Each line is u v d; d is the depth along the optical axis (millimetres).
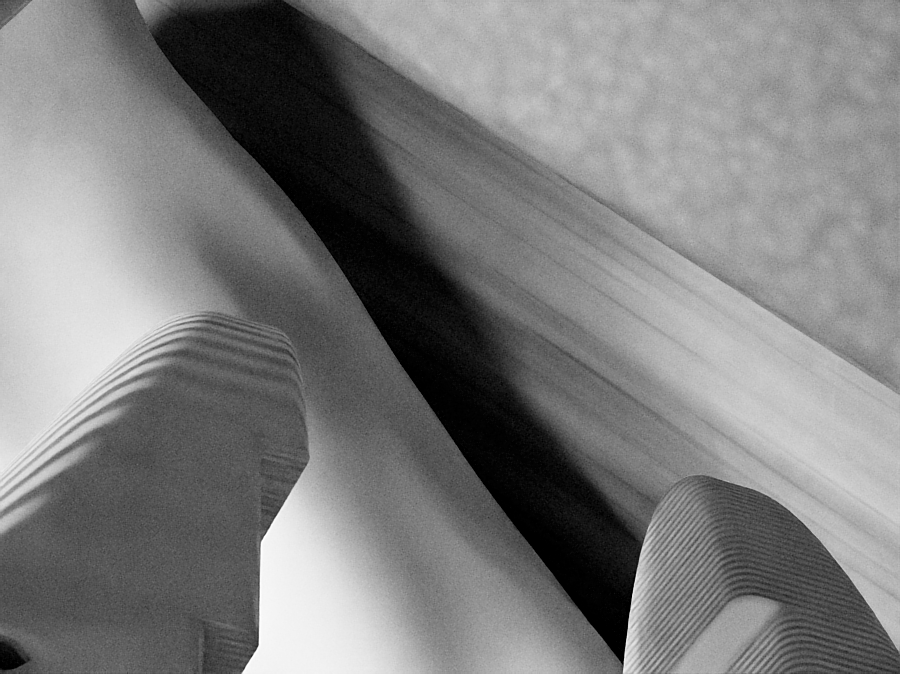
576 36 193
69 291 204
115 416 88
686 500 102
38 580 81
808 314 189
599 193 198
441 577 214
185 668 80
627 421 231
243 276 213
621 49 191
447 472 224
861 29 177
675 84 189
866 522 218
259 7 241
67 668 78
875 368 188
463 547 217
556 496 240
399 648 208
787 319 192
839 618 96
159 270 207
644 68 190
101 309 205
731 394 222
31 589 80
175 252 209
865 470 216
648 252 222
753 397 221
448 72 203
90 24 206
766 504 102
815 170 184
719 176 190
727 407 223
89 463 85
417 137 234
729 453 225
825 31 179
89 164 205
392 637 208
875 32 177
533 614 218
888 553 217
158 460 87
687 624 99
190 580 83
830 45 179
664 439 229
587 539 239
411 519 214
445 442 227
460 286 238
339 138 241
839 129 181
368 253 244
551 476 239
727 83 186
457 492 223
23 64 201
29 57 202
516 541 227
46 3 202
